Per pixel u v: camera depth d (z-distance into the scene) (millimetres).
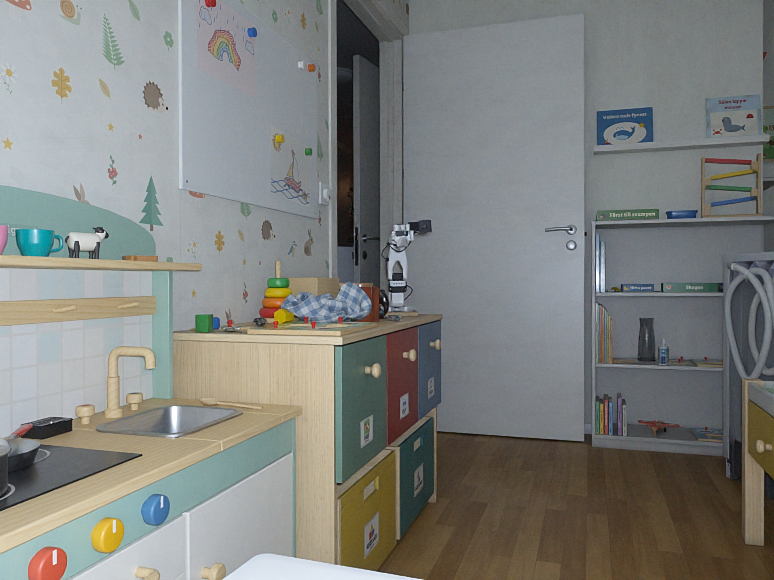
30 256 947
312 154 2236
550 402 3065
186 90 1537
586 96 3200
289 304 1730
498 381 3140
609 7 3164
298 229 2156
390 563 1739
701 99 3041
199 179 1588
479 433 3171
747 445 1853
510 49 3110
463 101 3182
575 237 3024
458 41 3188
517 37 3099
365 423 1465
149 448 971
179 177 1522
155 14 1446
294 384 1356
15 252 1058
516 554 1794
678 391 3059
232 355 1402
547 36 3056
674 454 2820
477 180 3164
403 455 1833
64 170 1195
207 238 1642
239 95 1770
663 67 3091
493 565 1725
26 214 1079
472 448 2931
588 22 3195
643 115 3103
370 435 1499
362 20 3090
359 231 3553
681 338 3054
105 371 1255
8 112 1080
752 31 2973
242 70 1785
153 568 875
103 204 1291
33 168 1128
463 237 3188
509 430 3125
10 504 719
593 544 1860
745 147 2986
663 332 3078
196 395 1431
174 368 1448
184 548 942
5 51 1074
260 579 655
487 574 1672
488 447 2948
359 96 3548
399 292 2069
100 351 1242
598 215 2915
